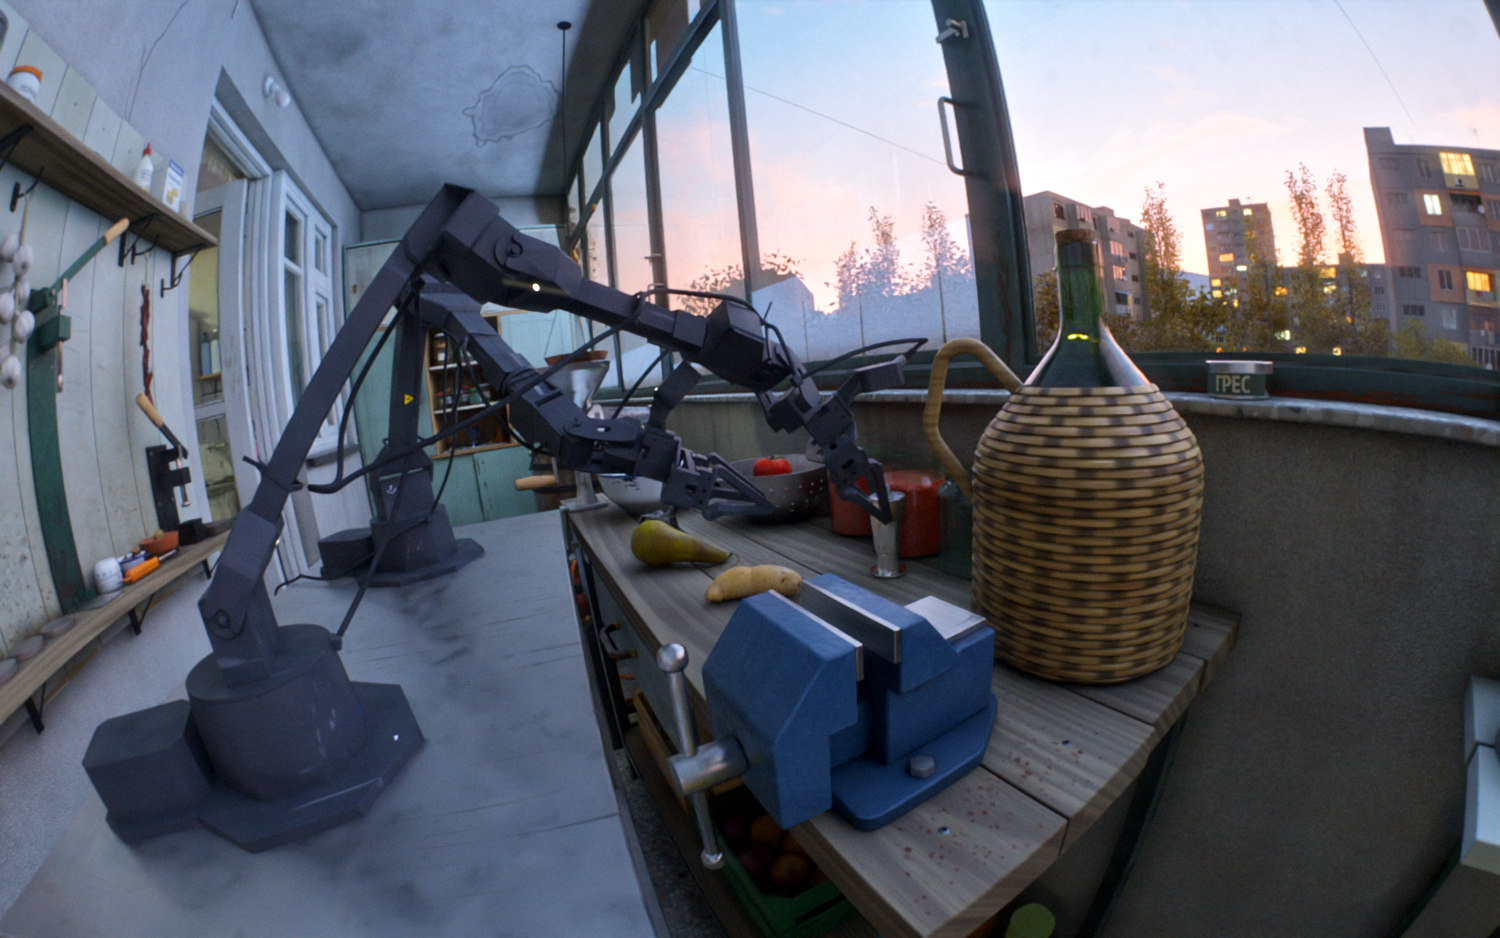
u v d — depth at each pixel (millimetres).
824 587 318
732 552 748
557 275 353
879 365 563
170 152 627
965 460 698
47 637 224
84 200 308
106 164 301
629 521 971
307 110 1563
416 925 158
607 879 204
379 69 1527
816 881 755
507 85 1998
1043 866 223
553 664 418
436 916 167
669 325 455
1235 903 339
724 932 723
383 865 190
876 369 549
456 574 664
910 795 258
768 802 246
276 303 1654
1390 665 235
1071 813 230
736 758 260
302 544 1825
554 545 776
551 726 330
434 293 544
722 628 516
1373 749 235
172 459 758
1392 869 159
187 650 741
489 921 170
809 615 282
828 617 309
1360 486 272
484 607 546
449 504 3052
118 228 428
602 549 810
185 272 847
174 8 347
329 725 253
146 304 609
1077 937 525
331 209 2236
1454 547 181
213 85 735
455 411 659
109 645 444
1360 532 274
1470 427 151
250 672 218
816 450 579
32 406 258
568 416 514
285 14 911
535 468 2231
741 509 533
